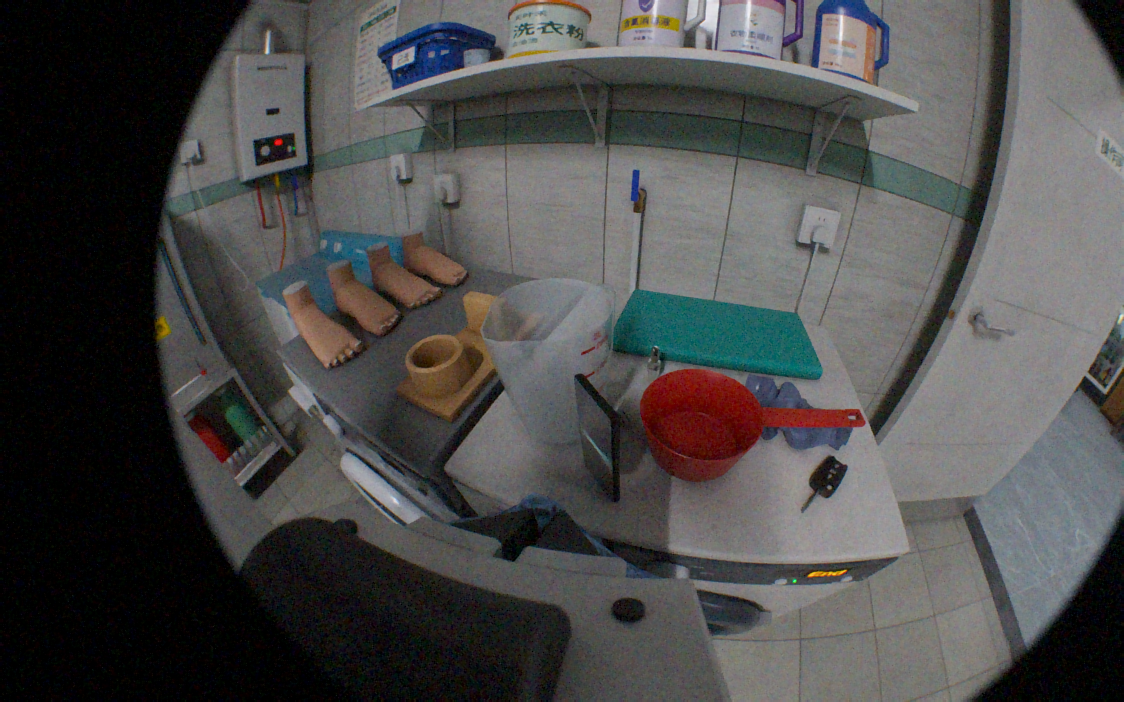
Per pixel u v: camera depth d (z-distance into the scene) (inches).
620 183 28.13
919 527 33.62
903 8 15.10
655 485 12.99
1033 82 9.91
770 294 30.31
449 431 13.56
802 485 13.08
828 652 19.43
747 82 18.28
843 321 30.02
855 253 26.74
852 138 22.28
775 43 15.81
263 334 28.88
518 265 34.19
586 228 30.73
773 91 19.38
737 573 10.84
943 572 24.84
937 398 24.40
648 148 26.25
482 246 33.99
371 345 17.88
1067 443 38.13
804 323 28.08
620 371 20.10
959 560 25.55
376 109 27.53
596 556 2.55
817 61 16.04
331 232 34.25
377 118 28.14
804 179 24.90
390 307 20.93
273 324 24.36
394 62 16.73
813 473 13.70
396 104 20.94
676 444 15.10
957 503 31.47
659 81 21.62
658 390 15.73
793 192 25.62
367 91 26.17
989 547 25.09
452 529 2.39
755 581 11.34
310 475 27.15
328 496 26.11
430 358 16.34
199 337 12.55
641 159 26.80
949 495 30.84
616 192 28.58
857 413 13.99
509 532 2.94
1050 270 15.49
